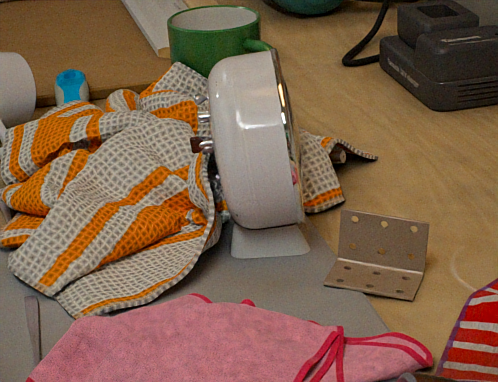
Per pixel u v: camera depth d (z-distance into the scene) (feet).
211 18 3.576
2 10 4.696
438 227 2.879
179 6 4.401
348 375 2.247
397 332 2.374
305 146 3.015
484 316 2.465
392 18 4.466
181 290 2.632
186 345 2.249
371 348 2.312
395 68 3.808
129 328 2.302
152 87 3.388
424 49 3.571
